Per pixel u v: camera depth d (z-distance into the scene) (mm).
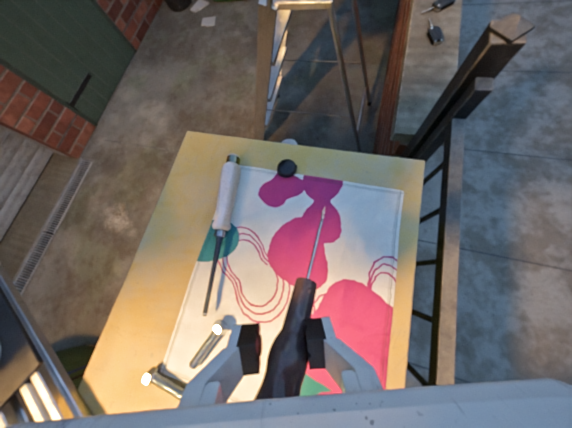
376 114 1414
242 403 71
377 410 65
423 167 327
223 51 1819
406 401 67
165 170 1558
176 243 356
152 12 2074
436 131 509
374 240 307
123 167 1628
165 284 339
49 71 1476
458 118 444
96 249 1458
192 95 1730
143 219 1467
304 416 65
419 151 598
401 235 304
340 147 1387
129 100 1829
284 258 320
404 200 317
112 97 1873
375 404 67
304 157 364
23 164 1630
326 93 1527
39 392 291
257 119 1239
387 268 294
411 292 282
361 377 83
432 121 519
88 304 1351
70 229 1539
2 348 312
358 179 338
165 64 1888
